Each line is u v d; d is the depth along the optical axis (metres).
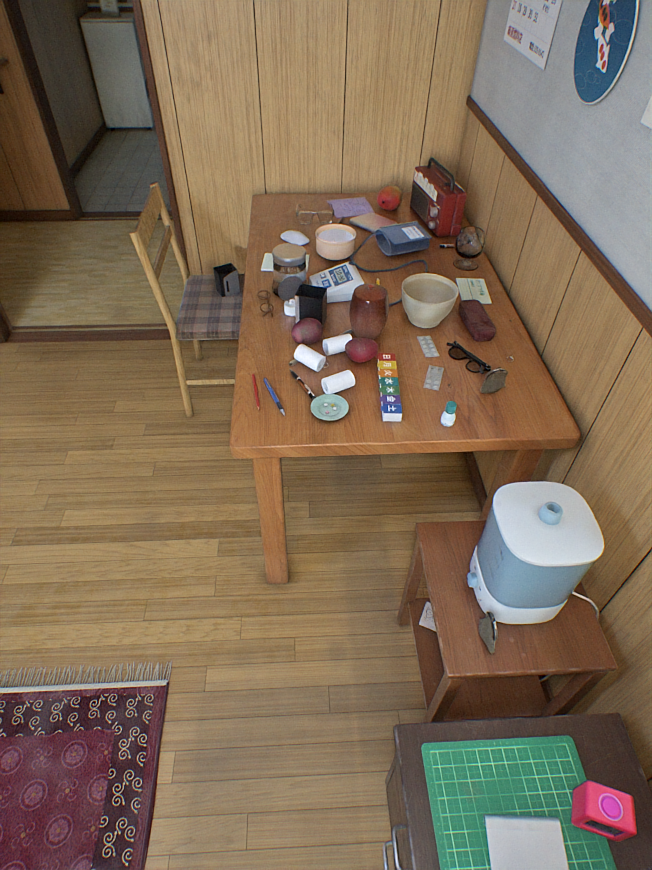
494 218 1.855
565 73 1.352
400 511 2.040
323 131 2.130
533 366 1.479
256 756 1.470
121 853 1.317
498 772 1.026
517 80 1.636
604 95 1.175
